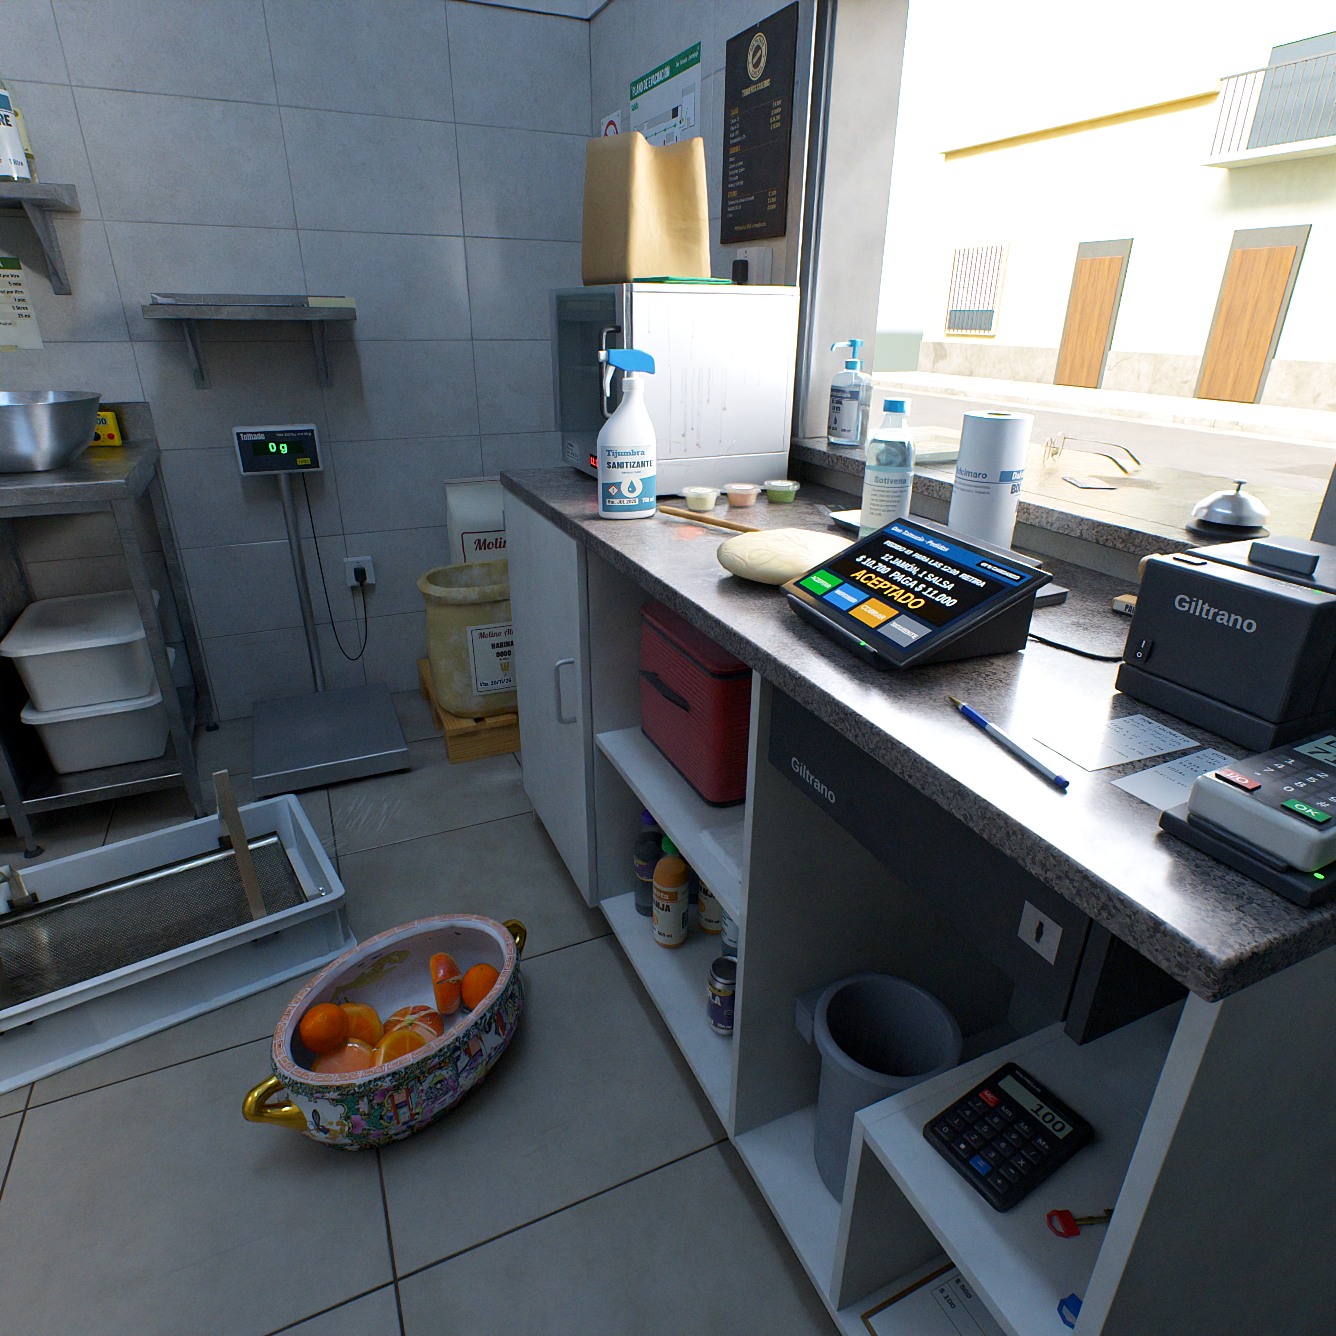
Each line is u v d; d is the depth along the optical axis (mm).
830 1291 990
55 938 1636
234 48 2047
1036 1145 818
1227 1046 493
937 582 834
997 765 630
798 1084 1210
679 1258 1150
